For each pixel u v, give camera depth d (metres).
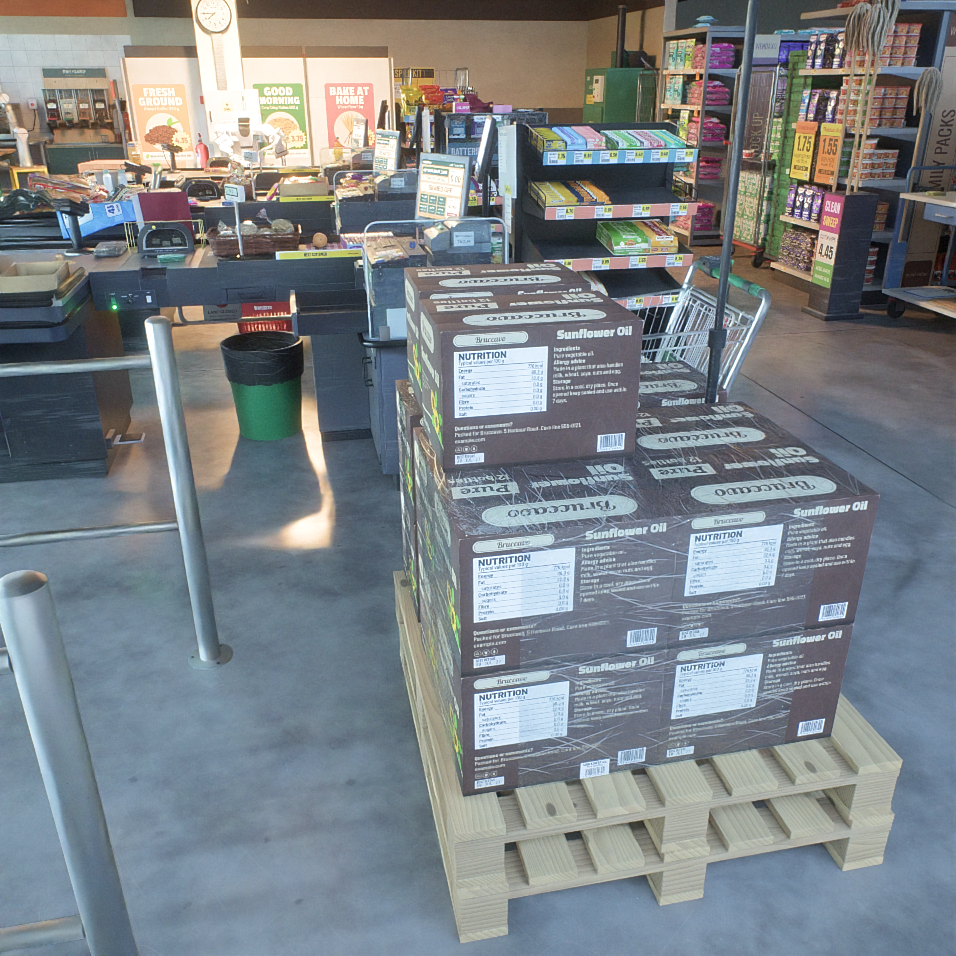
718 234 9.147
